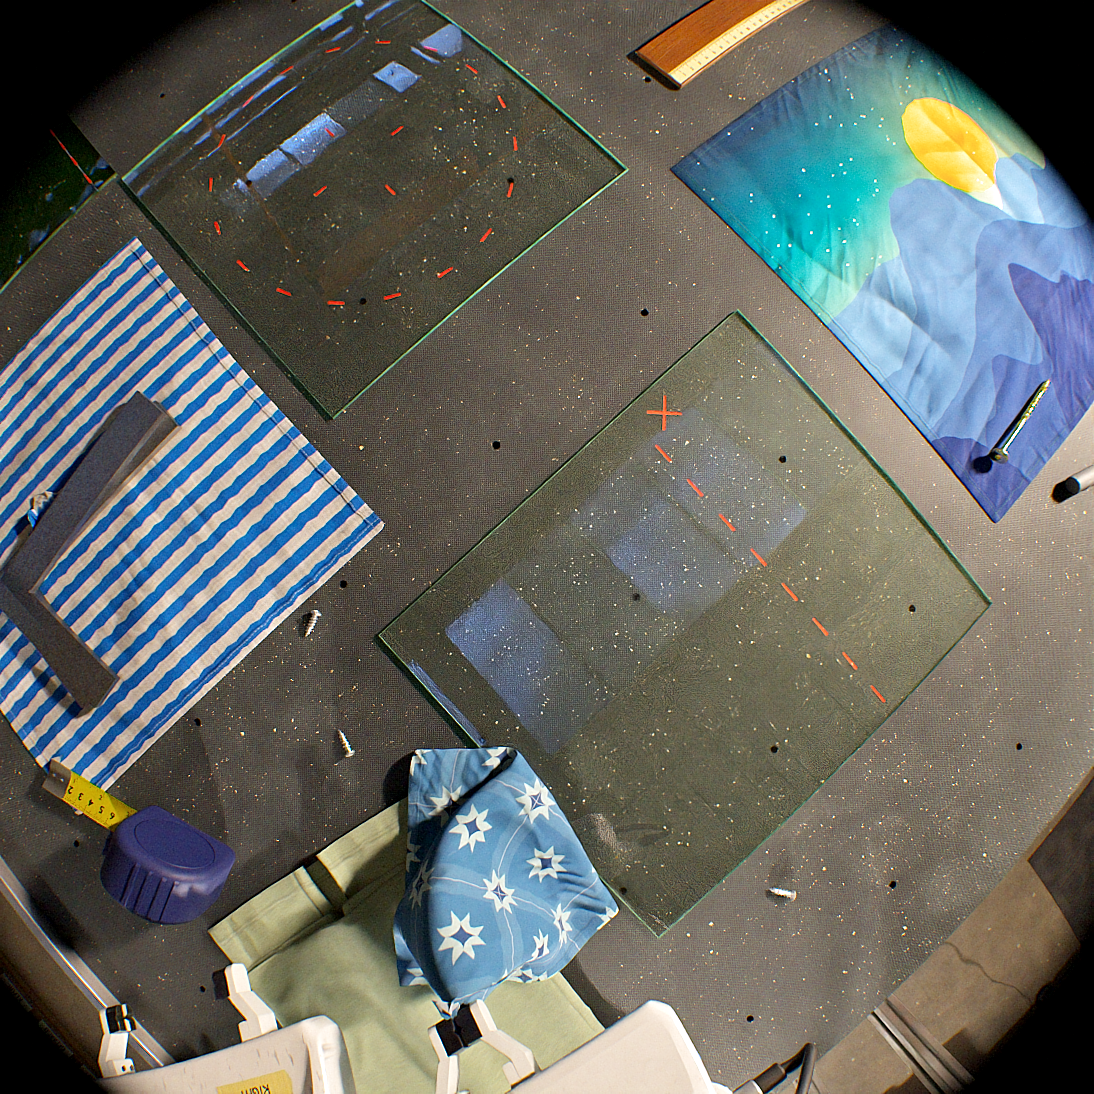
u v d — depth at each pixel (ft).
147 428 1.314
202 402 1.359
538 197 1.380
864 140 1.408
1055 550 1.373
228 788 1.328
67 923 1.307
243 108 1.394
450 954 1.003
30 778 1.321
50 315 1.367
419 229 1.374
